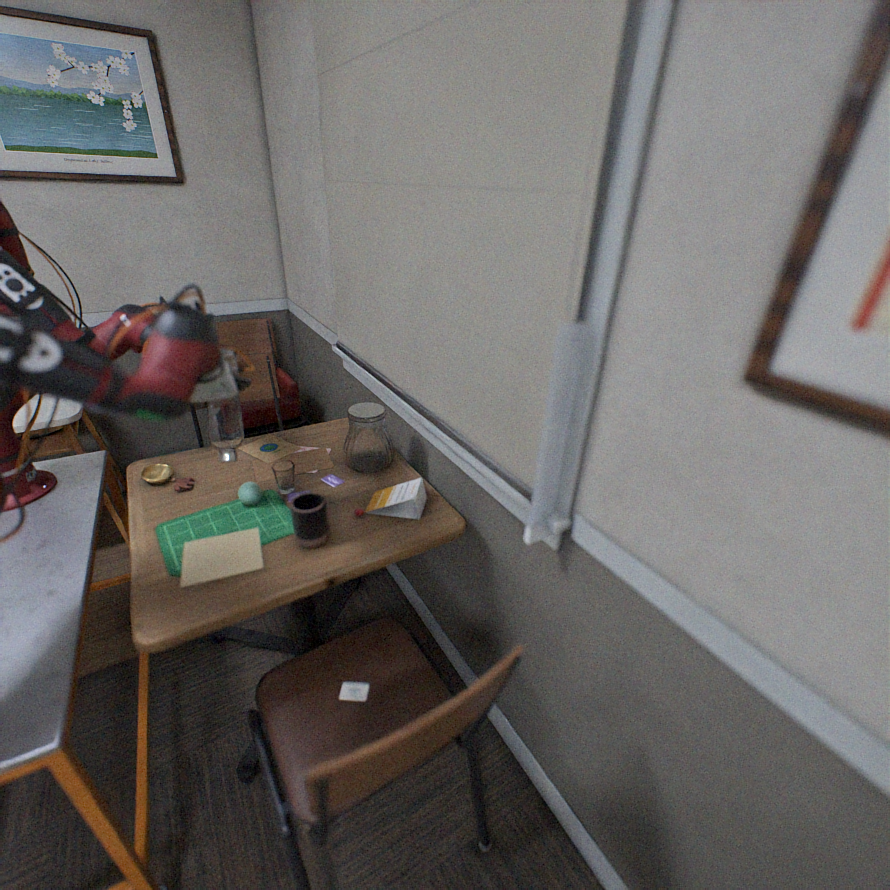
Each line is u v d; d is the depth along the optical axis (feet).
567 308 2.640
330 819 2.964
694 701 2.662
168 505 4.116
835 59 1.557
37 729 2.529
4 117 5.770
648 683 2.939
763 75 1.733
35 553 3.680
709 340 2.126
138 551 3.605
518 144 2.669
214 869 3.878
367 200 4.492
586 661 3.423
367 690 3.617
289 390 7.560
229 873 3.860
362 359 5.580
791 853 2.357
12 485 2.723
